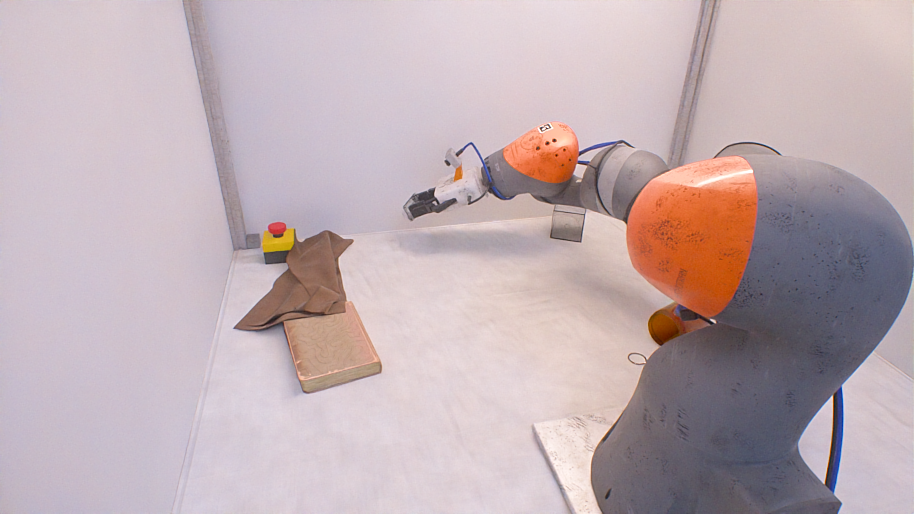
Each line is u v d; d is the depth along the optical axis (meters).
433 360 0.945
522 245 1.320
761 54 1.161
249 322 1.028
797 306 0.463
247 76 1.136
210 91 1.112
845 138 0.993
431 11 1.158
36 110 0.459
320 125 1.218
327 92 1.188
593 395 0.874
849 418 0.837
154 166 0.757
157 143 0.781
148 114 0.754
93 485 0.491
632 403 0.661
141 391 0.627
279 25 1.105
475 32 1.198
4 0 0.428
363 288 1.144
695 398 0.565
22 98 0.440
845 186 0.459
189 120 0.982
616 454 0.670
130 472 0.574
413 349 0.971
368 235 1.357
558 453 0.755
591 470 0.722
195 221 0.951
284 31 1.112
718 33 1.278
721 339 0.590
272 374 0.909
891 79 0.902
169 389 0.724
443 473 0.741
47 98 0.480
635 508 0.630
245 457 0.760
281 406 0.846
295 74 1.156
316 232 1.338
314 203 1.301
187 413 0.792
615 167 0.987
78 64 0.549
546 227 1.408
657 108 1.389
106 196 0.585
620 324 1.043
